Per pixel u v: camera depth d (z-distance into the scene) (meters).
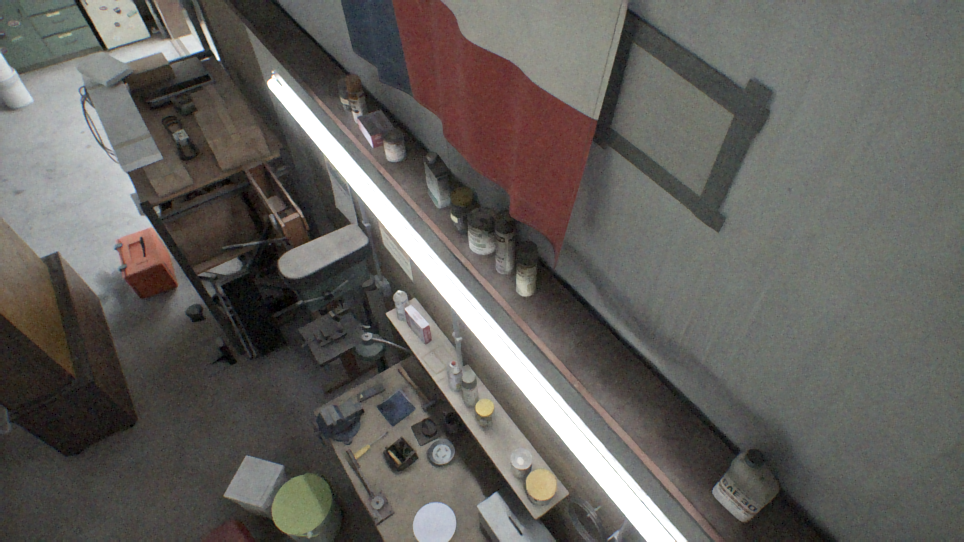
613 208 1.469
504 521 2.394
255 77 3.745
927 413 0.974
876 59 0.791
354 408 2.882
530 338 1.629
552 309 1.799
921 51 0.743
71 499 3.649
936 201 0.808
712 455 1.482
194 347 4.383
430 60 1.807
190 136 3.644
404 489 2.743
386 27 1.880
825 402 1.161
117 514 3.582
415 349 2.641
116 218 5.340
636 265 1.502
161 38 7.584
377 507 2.662
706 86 1.044
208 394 4.117
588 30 1.110
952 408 0.931
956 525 1.033
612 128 1.319
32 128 6.314
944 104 0.747
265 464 3.421
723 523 1.373
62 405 3.485
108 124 3.450
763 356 1.252
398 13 1.768
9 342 3.103
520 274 1.763
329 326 3.214
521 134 1.443
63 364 3.415
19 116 6.472
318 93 2.631
